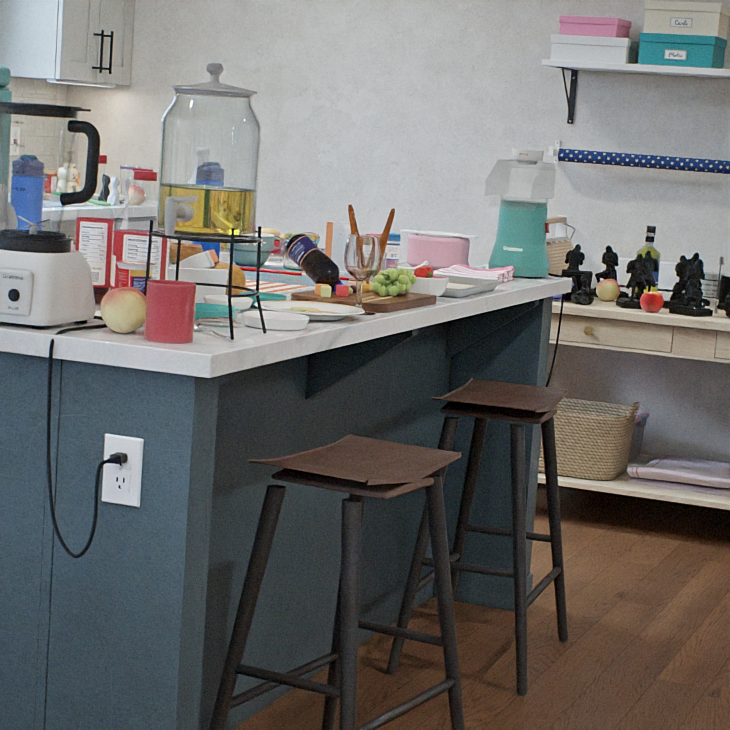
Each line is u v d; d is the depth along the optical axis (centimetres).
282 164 712.7
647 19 632.1
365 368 431.5
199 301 359.5
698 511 642.7
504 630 472.3
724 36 637.0
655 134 657.3
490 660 444.8
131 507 296.9
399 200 696.2
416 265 483.0
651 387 667.3
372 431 440.9
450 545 496.8
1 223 335.2
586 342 595.6
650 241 631.6
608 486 598.9
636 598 514.8
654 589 526.6
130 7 726.0
